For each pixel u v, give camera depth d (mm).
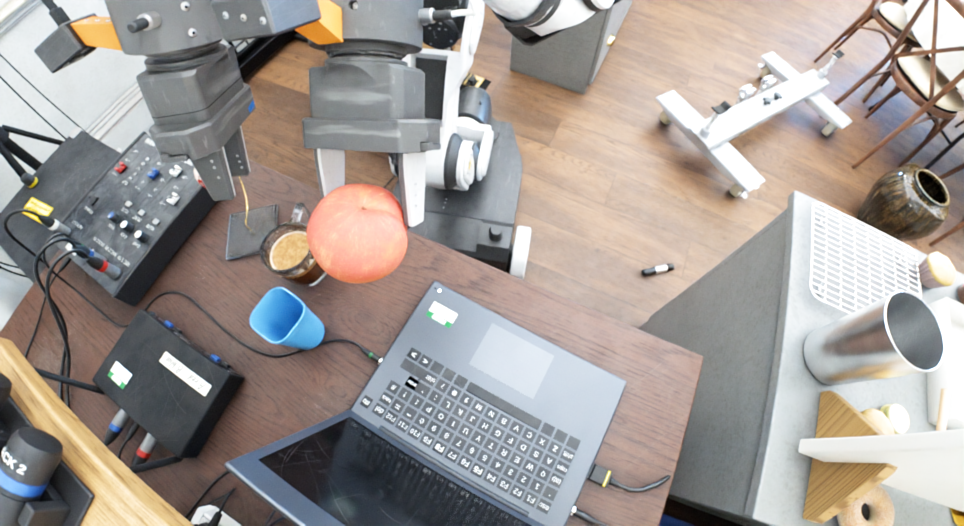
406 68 263
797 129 1872
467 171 925
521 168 1423
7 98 987
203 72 248
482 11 804
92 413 452
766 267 649
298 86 1820
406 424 474
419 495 370
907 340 399
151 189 575
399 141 267
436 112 876
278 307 480
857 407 458
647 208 1576
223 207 621
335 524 271
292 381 503
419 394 493
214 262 575
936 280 522
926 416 451
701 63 2059
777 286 589
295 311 511
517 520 411
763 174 1705
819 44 2307
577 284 1410
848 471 364
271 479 279
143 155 607
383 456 409
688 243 1511
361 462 375
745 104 1630
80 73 1217
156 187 577
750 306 653
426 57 801
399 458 423
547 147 1695
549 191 1588
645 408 511
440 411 484
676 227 1542
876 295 539
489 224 1260
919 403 460
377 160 1621
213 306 542
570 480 454
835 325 446
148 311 505
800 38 2313
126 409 426
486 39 2034
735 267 779
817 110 1779
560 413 491
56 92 1155
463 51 765
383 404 485
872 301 534
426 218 1283
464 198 1352
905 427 423
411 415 480
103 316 519
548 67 1814
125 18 198
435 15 261
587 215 1545
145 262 522
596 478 456
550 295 580
